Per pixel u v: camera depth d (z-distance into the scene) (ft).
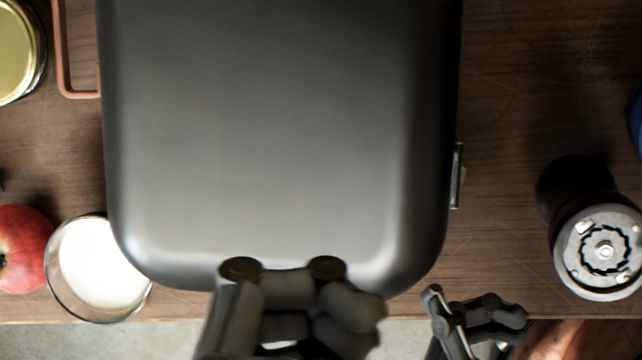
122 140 1.513
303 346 0.783
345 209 1.407
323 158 1.385
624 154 1.673
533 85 1.692
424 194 1.366
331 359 0.760
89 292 2.012
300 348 0.782
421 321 4.634
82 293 2.020
